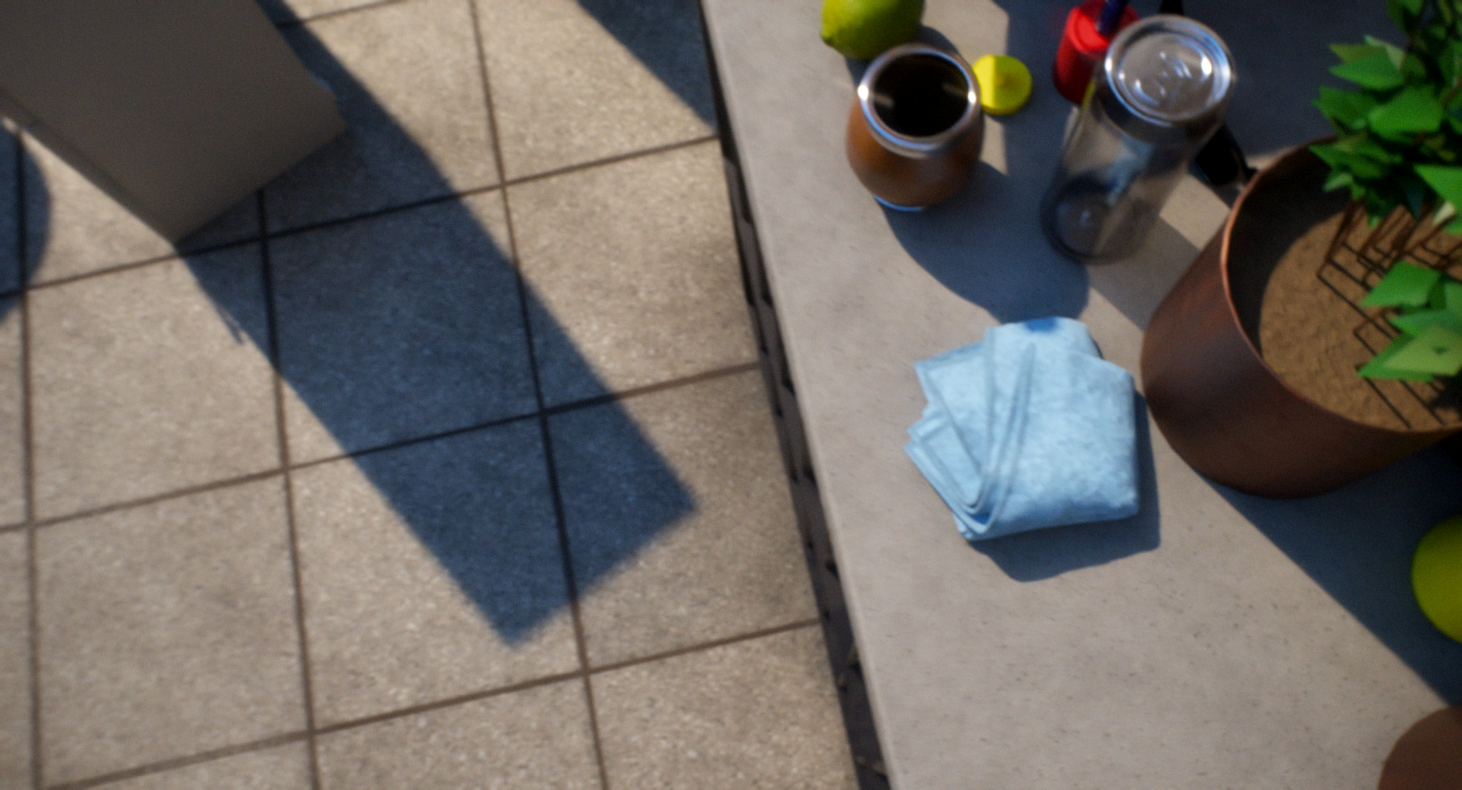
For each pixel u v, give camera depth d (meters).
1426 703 0.634
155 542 1.787
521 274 1.887
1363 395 0.557
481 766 1.663
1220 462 0.646
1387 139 0.467
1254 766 0.629
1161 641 0.651
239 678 1.719
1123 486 0.651
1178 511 0.672
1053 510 0.645
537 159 1.947
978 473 0.660
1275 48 0.757
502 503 1.775
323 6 2.061
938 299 0.718
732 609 1.709
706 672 1.684
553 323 1.858
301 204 1.947
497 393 1.828
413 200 1.937
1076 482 0.645
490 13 2.037
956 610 0.662
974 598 0.664
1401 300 0.470
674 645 1.698
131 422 1.848
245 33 1.683
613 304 1.862
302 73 1.816
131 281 1.922
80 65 1.549
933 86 0.715
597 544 1.749
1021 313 0.713
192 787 1.676
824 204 0.742
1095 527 0.672
